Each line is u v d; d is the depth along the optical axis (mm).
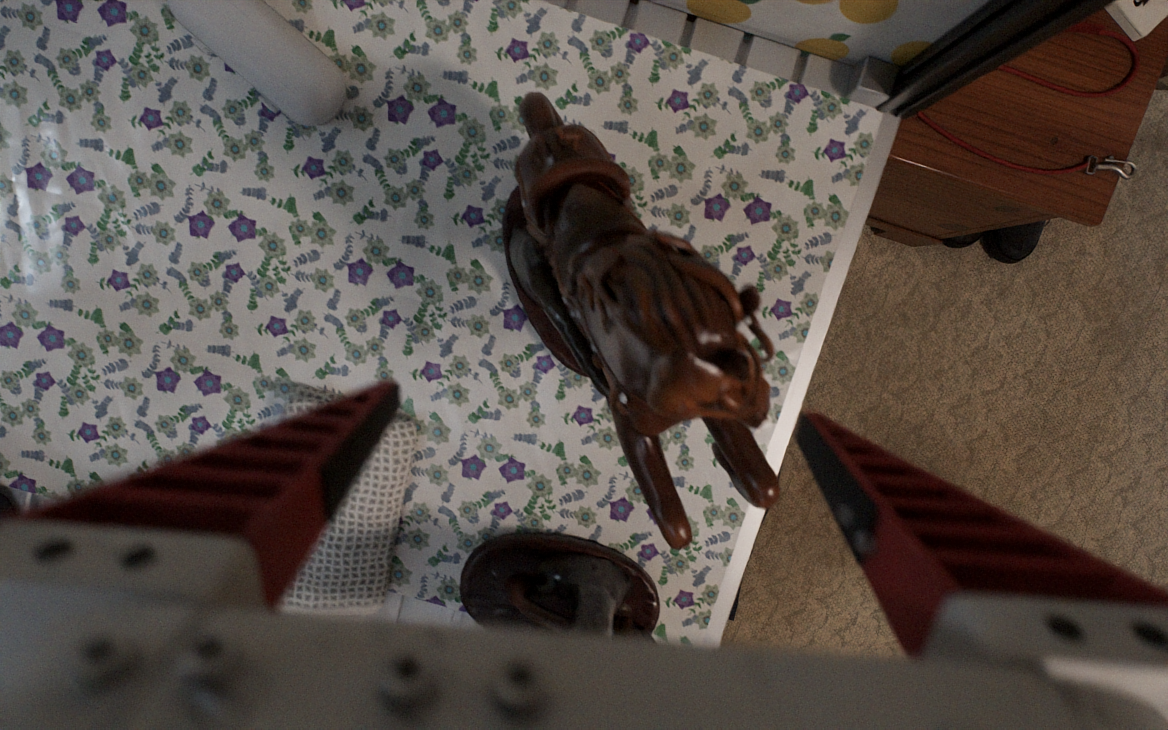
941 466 1353
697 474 571
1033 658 83
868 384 1329
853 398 1333
